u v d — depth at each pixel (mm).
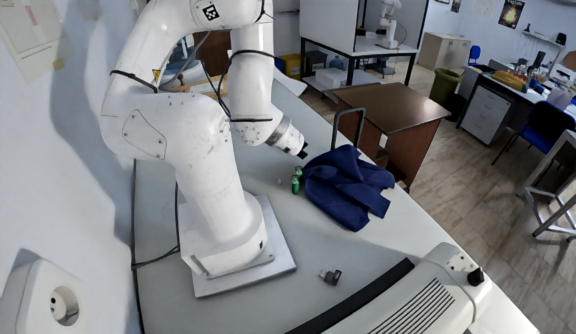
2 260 105
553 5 2311
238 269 349
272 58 390
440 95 2651
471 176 1804
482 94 1963
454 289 253
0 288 94
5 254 109
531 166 1926
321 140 644
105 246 288
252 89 356
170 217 440
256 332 291
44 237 163
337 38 1850
